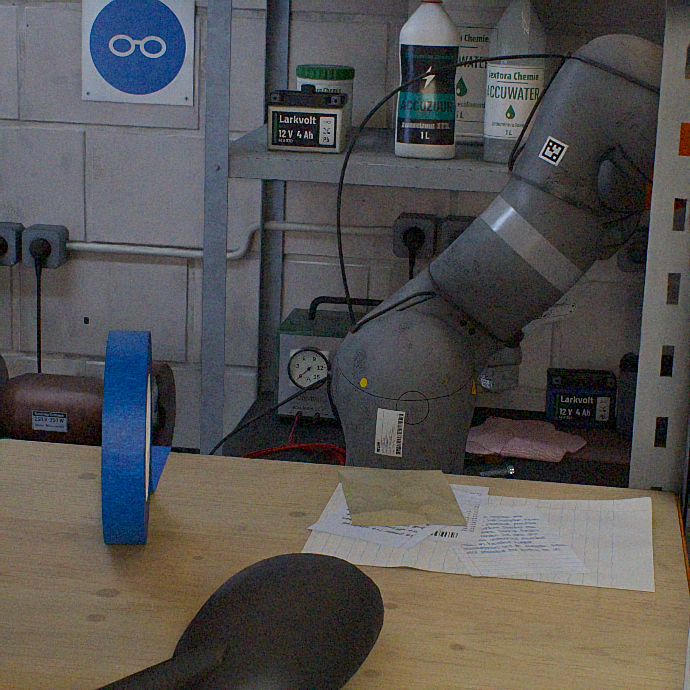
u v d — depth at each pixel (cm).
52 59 296.2
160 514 107.6
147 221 300.4
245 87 292.4
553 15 282.1
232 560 100.2
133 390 96.2
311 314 285.3
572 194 190.7
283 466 118.1
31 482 112.8
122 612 92.1
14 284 307.3
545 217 190.3
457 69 250.3
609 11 280.6
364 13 286.6
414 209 293.0
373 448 191.6
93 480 113.6
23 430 274.5
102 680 83.7
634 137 189.0
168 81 293.7
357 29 287.3
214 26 242.4
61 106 297.9
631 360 279.2
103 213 301.3
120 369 96.9
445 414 190.7
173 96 294.2
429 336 193.2
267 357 302.2
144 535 98.7
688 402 114.7
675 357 114.2
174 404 283.9
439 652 88.5
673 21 109.2
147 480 104.4
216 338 253.1
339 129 252.1
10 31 296.1
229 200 297.4
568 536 106.1
